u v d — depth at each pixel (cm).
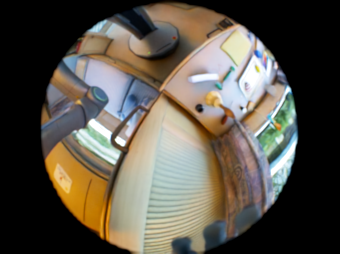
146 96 61.1
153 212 5.9
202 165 20.7
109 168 50.1
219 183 21.4
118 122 90.3
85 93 11.3
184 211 7.8
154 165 11.4
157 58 58.9
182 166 15.5
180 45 51.2
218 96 24.3
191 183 13.8
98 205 14.4
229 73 17.4
